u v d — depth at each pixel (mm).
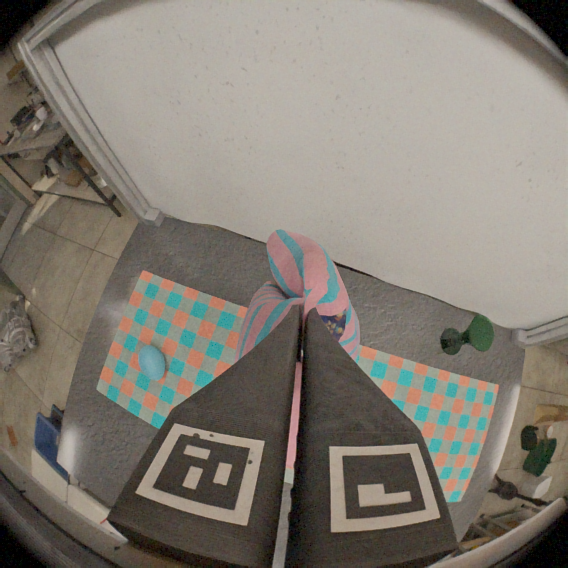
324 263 125
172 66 229
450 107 180
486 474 408
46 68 171
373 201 373
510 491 881
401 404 497
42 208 1888
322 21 147
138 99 289
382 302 575
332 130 278
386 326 557
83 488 639
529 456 1009
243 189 456
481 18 70
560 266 263
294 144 320
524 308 423
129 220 1742
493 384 490
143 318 573
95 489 421
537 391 1212
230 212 555
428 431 471
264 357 54
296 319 81
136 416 500
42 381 1341
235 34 177
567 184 151
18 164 1500
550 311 373
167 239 642
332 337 67
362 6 118
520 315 452
